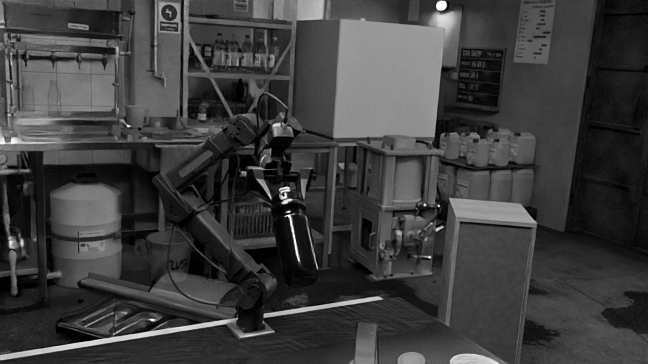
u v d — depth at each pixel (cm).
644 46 500.3
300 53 483.5
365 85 445.6
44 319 334.4
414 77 462.6
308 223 127.8
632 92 510.8
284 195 128.7
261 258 449.9
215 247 150.6
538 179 591.5
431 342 153.9
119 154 430.8
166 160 361.1
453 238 250.1
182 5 430.2
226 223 394.8
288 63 503.5
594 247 528.0
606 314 386.8
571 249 518.2
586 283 439.5
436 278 430.7
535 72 589.3
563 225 570.6
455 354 148.3
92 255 374.2
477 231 248.1
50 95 404.1
